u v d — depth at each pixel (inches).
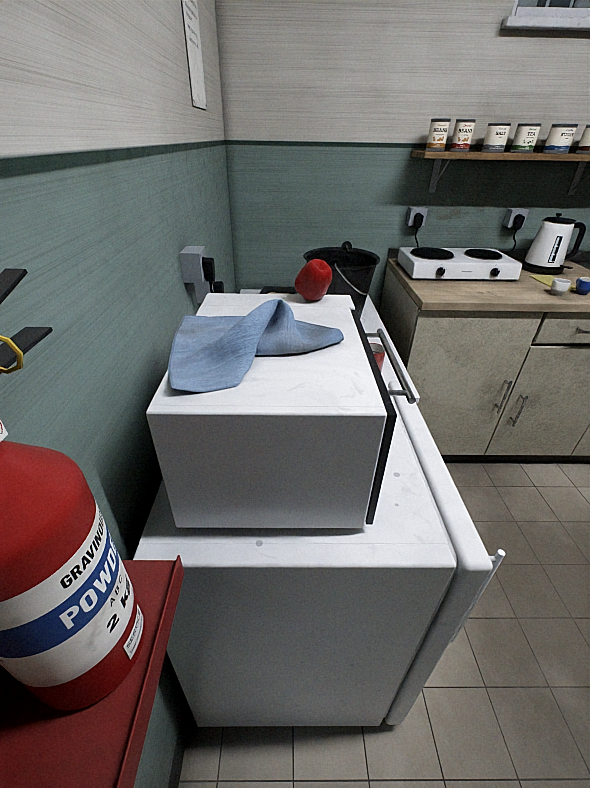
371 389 20.77
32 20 15.46
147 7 27.97
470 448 72.28
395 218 69.87
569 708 43.77
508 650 48.64
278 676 32.82
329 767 39.39
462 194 67.65
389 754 40.28
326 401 19.77
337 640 28.80
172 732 35.86
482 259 63.12
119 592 13.17
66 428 18.11
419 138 62.81
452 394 64.94
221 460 20.72
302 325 27.41
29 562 9.40
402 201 68.24
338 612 26.26
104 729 13.52
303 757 39.99
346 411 19.07
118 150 23.39
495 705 43.90
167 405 19.30
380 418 19.08
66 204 17.95
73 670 12.26
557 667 47.15
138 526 27.11
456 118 61.29
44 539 9.54
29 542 9.26
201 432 19.54
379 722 40.31
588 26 53.99
